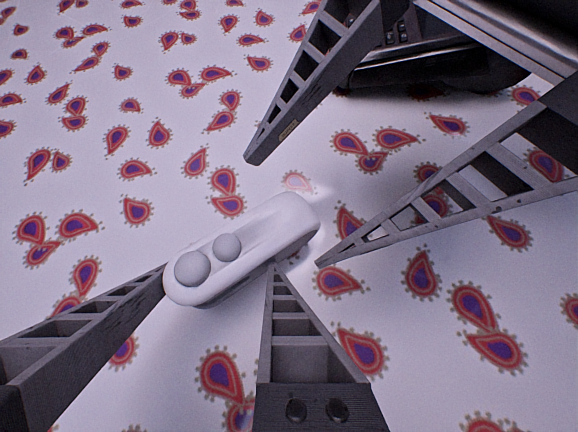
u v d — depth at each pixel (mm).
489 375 141
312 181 202
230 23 302
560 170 188
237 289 131
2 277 190
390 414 138
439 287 162
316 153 213
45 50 310
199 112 245
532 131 67
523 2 62
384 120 222
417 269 168
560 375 139
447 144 206
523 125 63
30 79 288
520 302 155
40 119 259
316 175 204
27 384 51
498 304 155
